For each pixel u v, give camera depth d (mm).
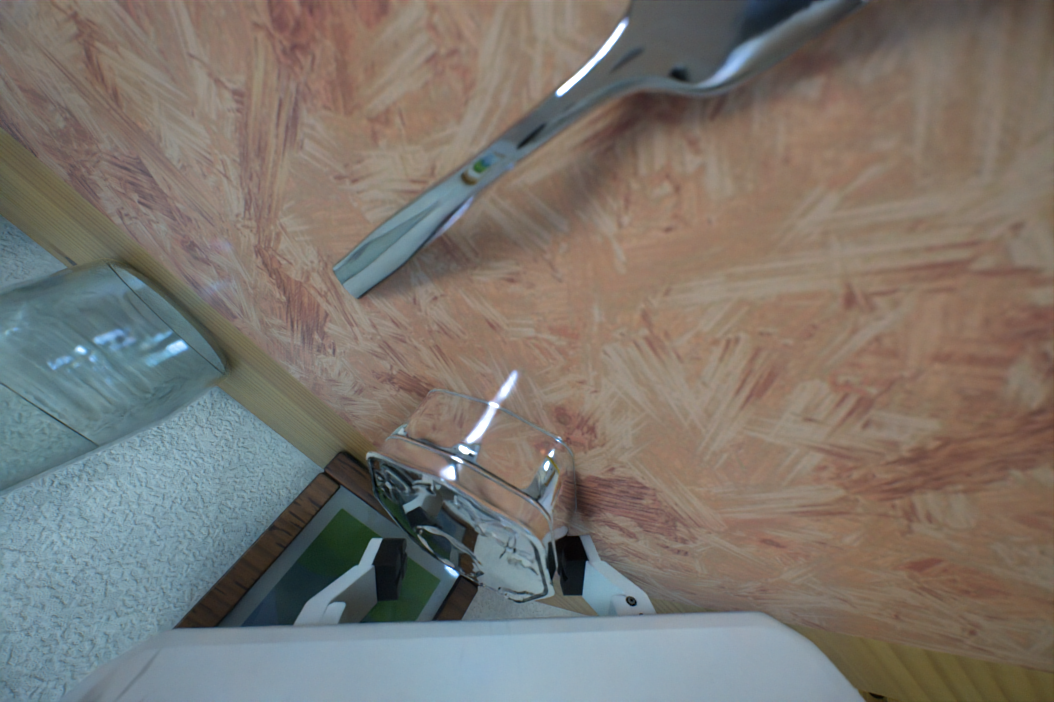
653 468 106
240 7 70
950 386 58
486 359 108
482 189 62
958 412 60
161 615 247
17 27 105
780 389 71
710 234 59
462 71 60
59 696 212
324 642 93
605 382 92
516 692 83
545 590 123
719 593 139
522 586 125
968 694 111
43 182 177
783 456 82
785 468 84
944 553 80
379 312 118
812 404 71
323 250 109
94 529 241
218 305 177
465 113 64
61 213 194
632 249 66
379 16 60
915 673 116
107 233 183
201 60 83
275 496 310
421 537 136
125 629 236
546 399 108
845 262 53
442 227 73
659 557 142
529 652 92
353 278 105
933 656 106
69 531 234
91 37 94
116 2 83
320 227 103
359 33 63
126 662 85
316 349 159
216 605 196
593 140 58
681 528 121
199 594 262
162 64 89
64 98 119
